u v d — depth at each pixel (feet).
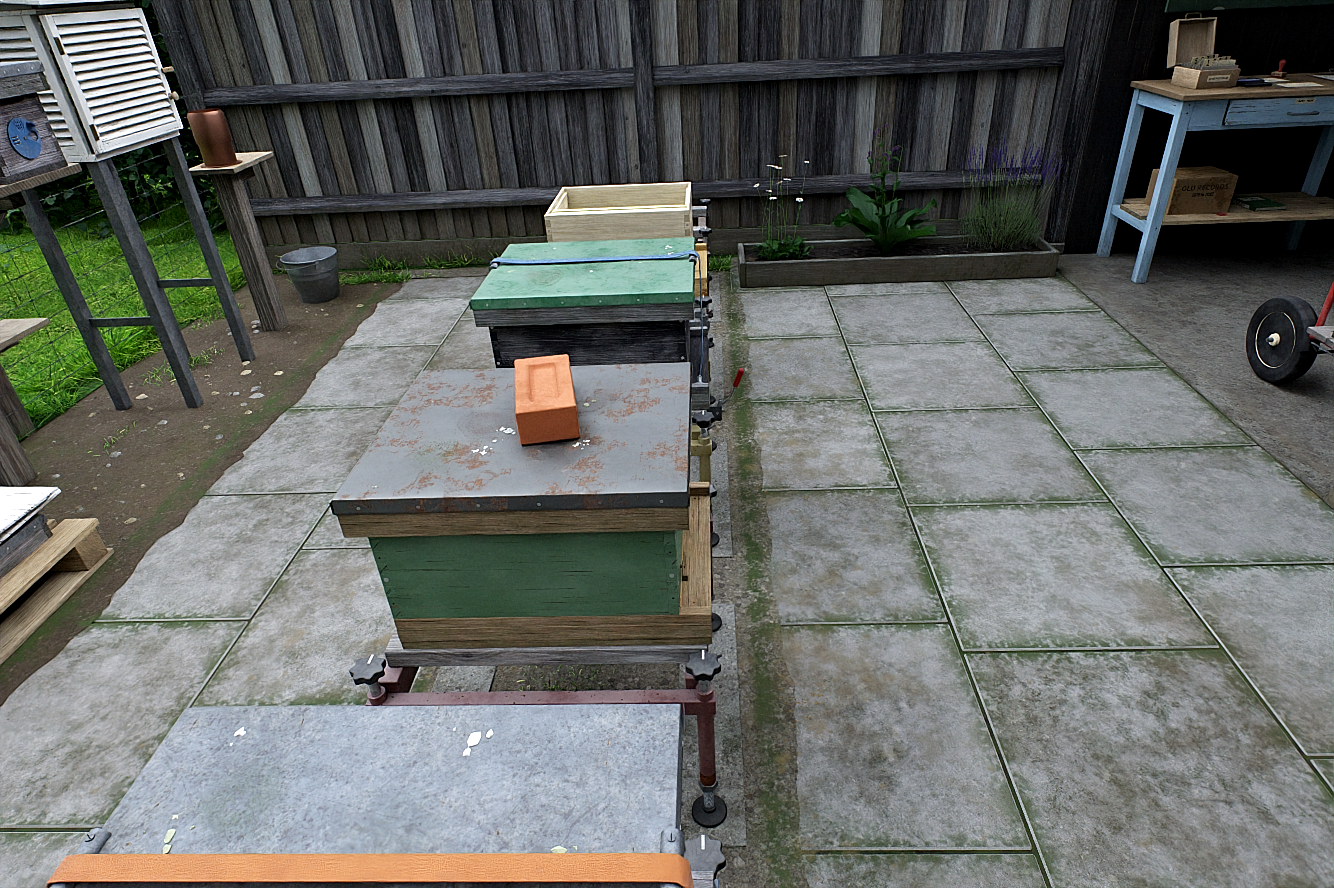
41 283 15.304
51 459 9.493
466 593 4.441
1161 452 8.518
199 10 13.115
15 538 7.019
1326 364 10.071
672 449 4.289
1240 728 5.498
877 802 5.141
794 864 4.809
